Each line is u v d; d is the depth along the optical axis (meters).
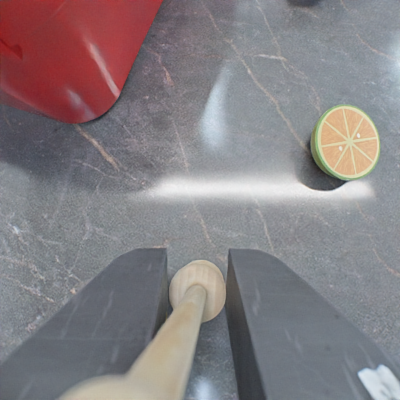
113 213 0.128
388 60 0.130
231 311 0.084
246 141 0.128
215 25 0.139
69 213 0.129
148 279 0.074
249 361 0.058
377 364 0.050
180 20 0.141
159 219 0.126
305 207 0.122
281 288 0.072
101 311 0.063
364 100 0.127
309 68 0.132
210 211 0.125
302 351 0.053
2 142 0.138
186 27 0.140
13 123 0.139
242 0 0.140
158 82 0.136
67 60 0.087
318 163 0.111
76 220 0.128
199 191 0.126
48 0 0.062
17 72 0.080
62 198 0.131
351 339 0.056
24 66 0.079
